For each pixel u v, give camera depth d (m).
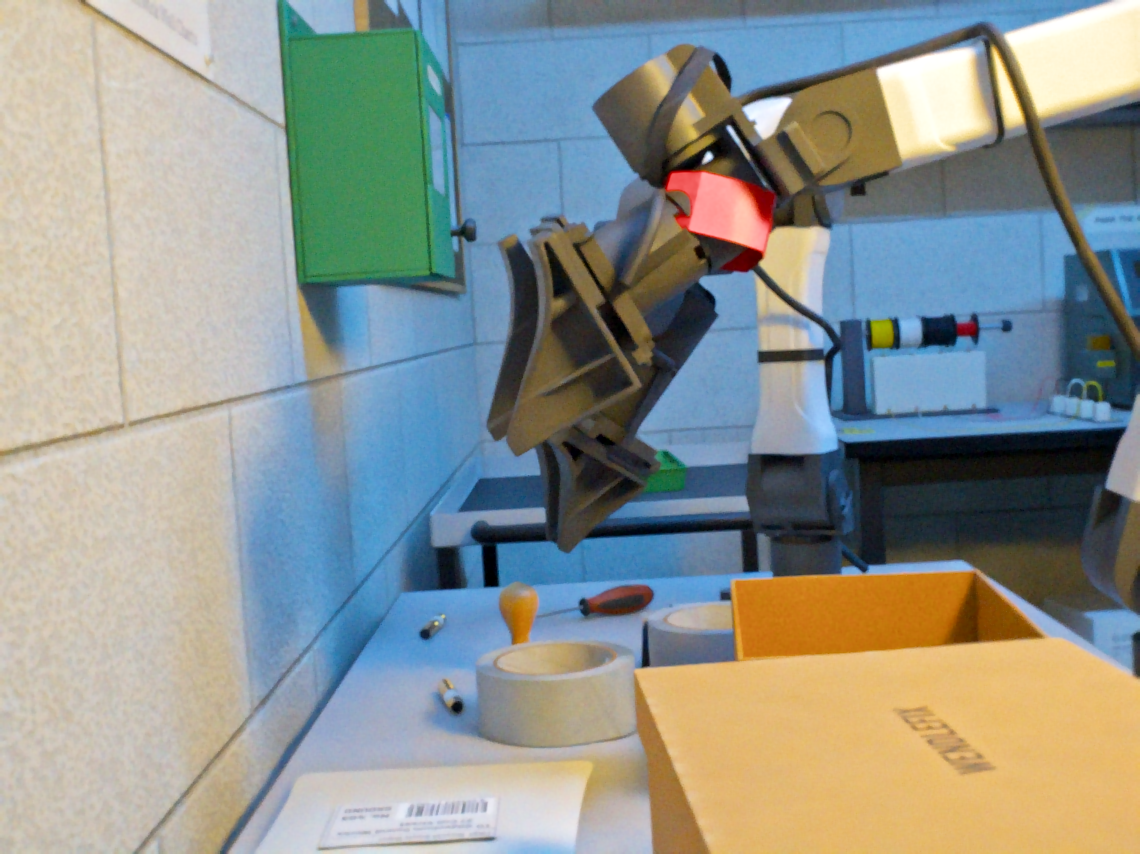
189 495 0.792
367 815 0.726
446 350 2.298
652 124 0.784
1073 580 2.923
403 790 0.774
